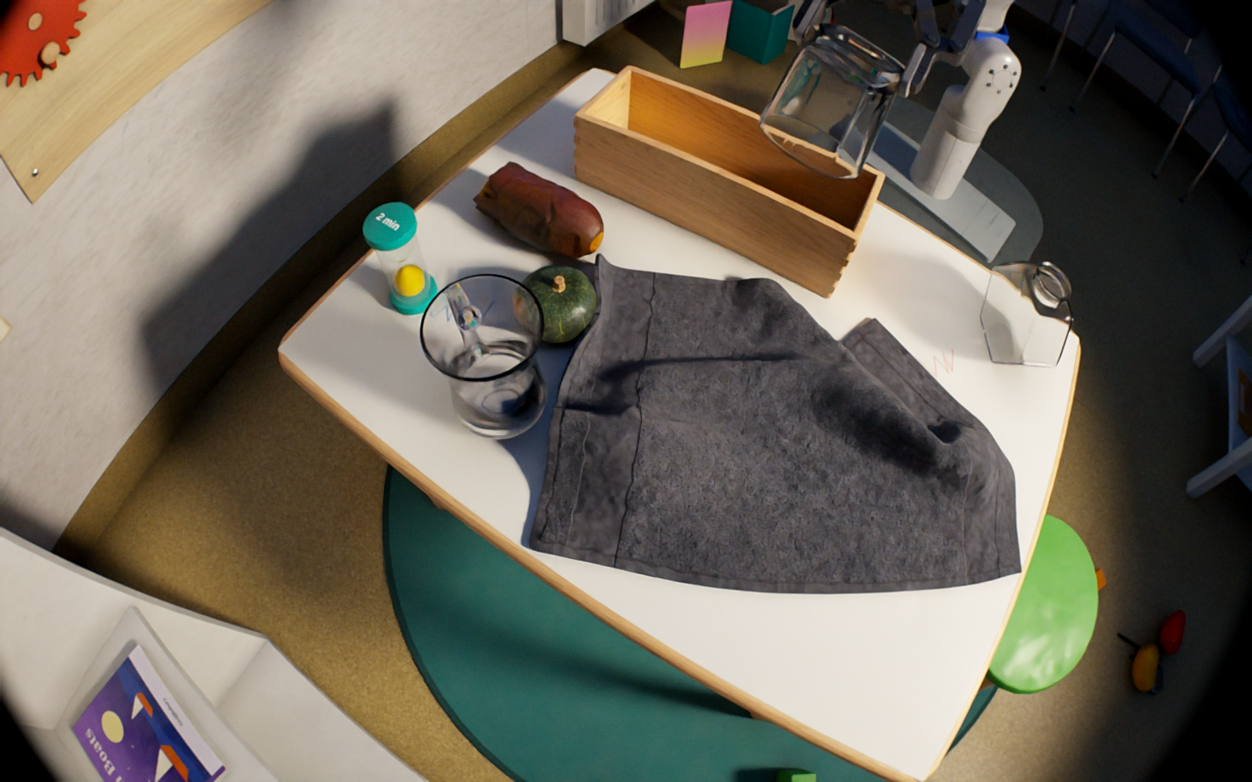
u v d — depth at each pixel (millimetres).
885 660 447
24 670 376
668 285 617
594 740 845
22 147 499
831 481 522
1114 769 722
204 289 990
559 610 949
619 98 664
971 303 628
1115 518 1013
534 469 528
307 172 1079
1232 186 1624
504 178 613
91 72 548
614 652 918
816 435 543
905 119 1119
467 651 909
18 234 566
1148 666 784
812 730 420
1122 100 1918
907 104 1148
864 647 454
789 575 482
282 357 574
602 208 670
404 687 876
